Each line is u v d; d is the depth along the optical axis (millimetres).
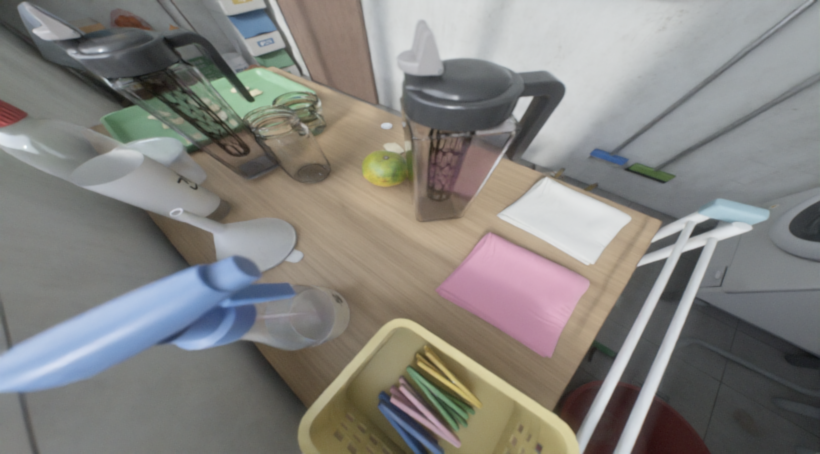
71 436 113
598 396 186
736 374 813
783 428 730
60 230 227
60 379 71
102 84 1695
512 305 259
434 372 211
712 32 683
